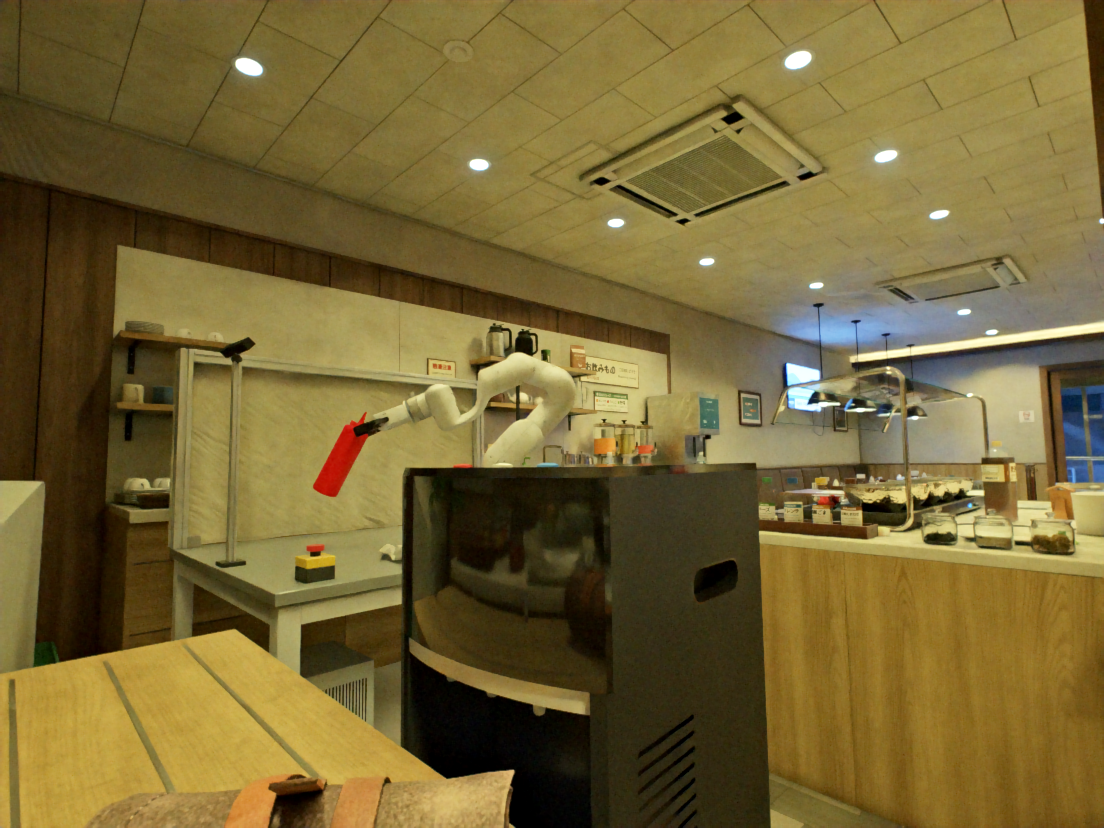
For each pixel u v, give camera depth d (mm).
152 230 2676
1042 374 7320
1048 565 1436
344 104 2469
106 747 524
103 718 584
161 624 2057
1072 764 1389
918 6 1972
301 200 3164
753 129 2660
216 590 1534
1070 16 2026
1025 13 2009
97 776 475
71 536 2408
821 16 2011
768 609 1954
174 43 2100
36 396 2361
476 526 577
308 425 2257
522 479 547
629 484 544
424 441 2602
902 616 1663
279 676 693
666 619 579
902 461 8433
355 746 519
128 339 2427
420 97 2429
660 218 3597
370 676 1712
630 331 5111
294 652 1233
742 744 692
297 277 3122
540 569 531
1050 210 3634
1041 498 7284
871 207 3557
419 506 657
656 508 577
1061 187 3323
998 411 7639
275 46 2121
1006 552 1509
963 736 1547
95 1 1906
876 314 6235
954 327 6916
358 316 3343
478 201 3406
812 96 2456
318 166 2981
